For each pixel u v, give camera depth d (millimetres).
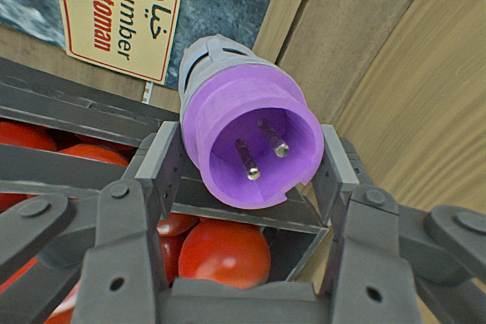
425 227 70
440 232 66
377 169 218
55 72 207
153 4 193
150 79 218
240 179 111
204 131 84
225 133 113
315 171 97
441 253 68
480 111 170
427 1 224
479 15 192
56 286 74
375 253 54
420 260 72
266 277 154
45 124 154
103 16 192
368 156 230
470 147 168
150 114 214
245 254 146
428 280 75
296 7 218
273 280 199
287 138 115
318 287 249
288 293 54
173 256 210
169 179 94
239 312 51
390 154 210
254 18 214
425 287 74
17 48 198
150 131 186
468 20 195
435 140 183
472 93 176
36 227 65
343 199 78
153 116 212
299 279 276
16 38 196
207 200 140
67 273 76
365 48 249
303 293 54
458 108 179
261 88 86
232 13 208
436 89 193
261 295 54
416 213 75
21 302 72
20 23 191
